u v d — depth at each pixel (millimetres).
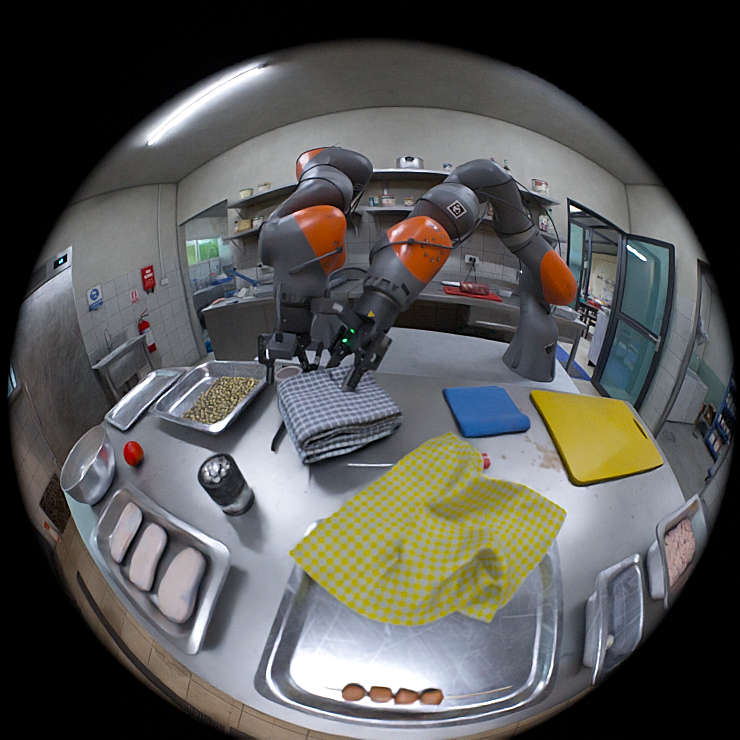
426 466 346
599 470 286
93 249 631
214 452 382
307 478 347
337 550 239
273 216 325
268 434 425
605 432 360
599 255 5495
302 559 224
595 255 5788
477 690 80
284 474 351
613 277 5028
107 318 1196
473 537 228
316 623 173
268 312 1689
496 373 780
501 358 879
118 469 305
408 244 350
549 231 1275
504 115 589
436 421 445
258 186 1384
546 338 669
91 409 819
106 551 135
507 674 87
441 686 97
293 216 314
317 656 137
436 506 271
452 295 1419
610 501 239
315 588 210
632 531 171
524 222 448
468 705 62
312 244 336
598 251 5395
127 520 205
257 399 518
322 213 318
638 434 330
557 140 576
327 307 347
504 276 1758
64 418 526
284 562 236
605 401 453
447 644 145
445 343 986
